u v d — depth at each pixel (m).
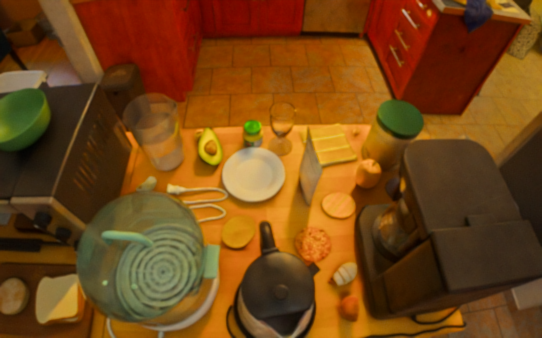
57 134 0.541
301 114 2.198
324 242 0.703
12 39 2.630
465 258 0.361
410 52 1.918
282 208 0.759
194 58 2.253
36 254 0.662
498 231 0.383
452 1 1.481
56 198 0.478
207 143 0.800
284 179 0.807
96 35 1.686
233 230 0.714
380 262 0.643
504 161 1.669
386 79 2.463
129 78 1.749
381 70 2.529
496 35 1.622
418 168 0.454
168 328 0.537
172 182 0.793
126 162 0.784
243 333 0.575
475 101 2.371
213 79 2.397
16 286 0.573
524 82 2.585
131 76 1.764
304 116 2.188
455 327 0.588
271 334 0.465
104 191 0.657
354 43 2.748
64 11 1.455
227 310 0.613
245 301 0.431
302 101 2.275
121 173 0.752
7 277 0.607
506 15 1.461
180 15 1.794
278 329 0.575
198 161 0.832
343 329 0.602
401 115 0.724
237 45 2.670
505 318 1.413
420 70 1.872
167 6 1.590
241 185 0.785
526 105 2.390
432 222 0.403
